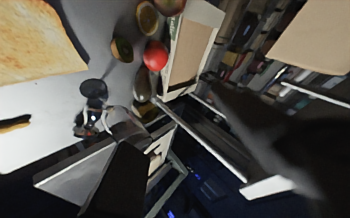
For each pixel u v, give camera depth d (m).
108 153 0.485
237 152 1.820
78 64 0.228
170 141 0.739
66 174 0.395
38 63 0.195
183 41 0.365
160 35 0.332
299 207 2.223
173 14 0.256
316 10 0.146
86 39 0.227
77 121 0.309
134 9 0.254
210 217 4.738
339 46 0.147
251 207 3.030
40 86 0.223
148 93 0.337
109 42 0.254
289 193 2.237
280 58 0.178
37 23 0.174
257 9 1.251
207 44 0.477
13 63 0.181
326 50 0.153
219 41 1.596
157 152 0.671
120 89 0.340
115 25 0.245
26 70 0.192
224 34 1.543
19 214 1.456
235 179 3.031
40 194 1.483
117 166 0.067
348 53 0.148
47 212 1.745
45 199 1.588
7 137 0.238
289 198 2.276
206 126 2.058
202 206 4.867
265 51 1.323
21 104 0.222
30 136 0.261
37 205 1.556
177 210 5.239
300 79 0.200
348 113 0.214
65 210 2.020
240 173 0.334
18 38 0.171
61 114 0.274
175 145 3.806
